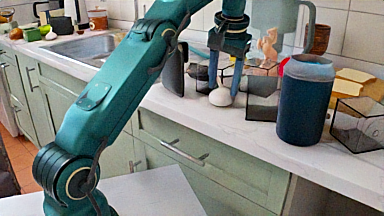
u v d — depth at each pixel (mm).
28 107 1709
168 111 655
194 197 596
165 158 790
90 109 341
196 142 686
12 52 1575
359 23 818
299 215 688
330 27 827
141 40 386
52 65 1074
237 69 581
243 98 694
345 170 428
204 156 646
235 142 543
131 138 885
